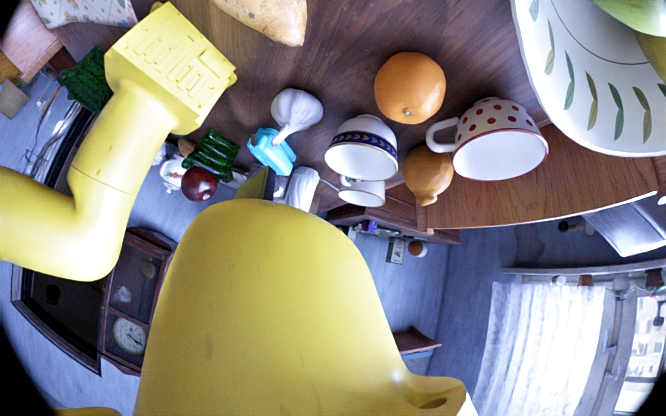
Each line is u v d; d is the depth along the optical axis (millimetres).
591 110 56
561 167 146
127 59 83
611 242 263
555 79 54
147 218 639
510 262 873
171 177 547
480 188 254
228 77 189
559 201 146
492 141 173
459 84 143
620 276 280
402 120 144
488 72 121
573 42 51
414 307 1095
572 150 133
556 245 654
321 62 160
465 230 1276
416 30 112
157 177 701
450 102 165
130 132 116
